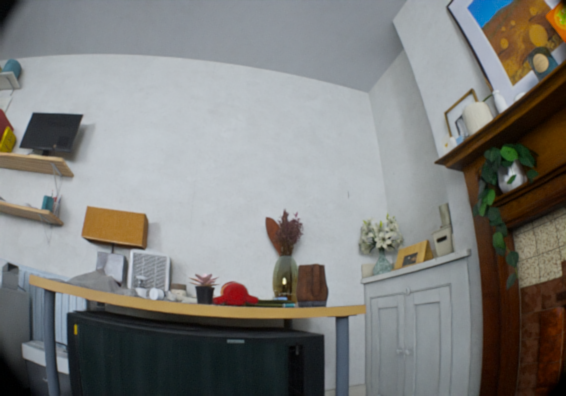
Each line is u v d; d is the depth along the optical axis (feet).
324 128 7.642
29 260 4.274
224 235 5.891
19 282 3.642
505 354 2.361
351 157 7.552
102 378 2.276
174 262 5.386
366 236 6.178
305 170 7.000
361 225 6.903
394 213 6.979
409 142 6.640
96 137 5.736
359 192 7.227
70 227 4.889
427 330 4.196
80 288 2.423
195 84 7.013
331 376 5.360
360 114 8.247
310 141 7.353
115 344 2.523
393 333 5.047
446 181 4.399
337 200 6.957
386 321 5.346
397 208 6.884
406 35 5.557
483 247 3.236
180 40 6.610
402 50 6.959
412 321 4.570
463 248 3.857
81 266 4.709
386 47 6.924
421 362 4.102
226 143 6.658
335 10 5.941
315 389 2.982
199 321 5.106
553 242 2.320
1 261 2.873
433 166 5.769
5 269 2.863
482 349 2.809
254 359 2.950
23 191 4.684
